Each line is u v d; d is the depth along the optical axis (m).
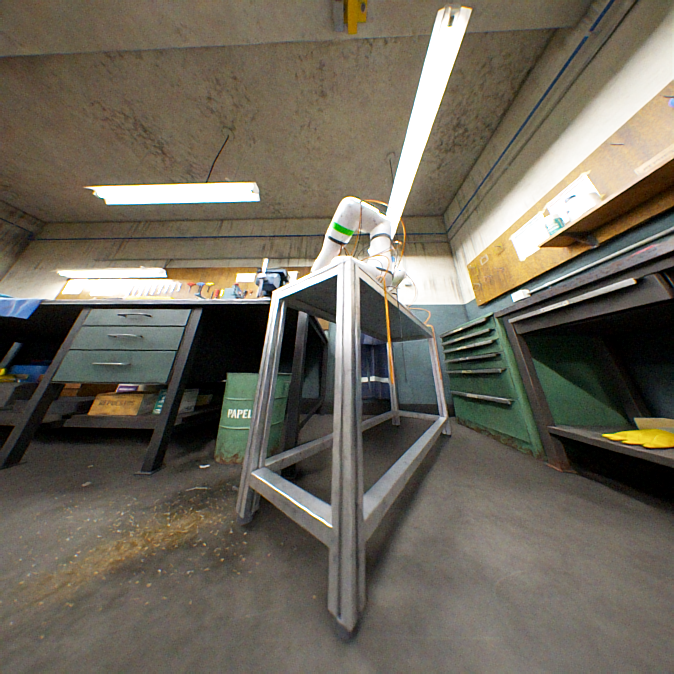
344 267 0.457
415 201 2.160
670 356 0.690
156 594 0.282
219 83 1.297
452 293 1.942
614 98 0.841
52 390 0.746
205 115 1.459
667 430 0.555
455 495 0.524
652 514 0.460
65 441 0.891
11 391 1.005
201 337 0.881
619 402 0.808
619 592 0.292
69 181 1.979
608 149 0.832
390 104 1.388
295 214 2.355
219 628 0.245
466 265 1.870
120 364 0.720
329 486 0.559
